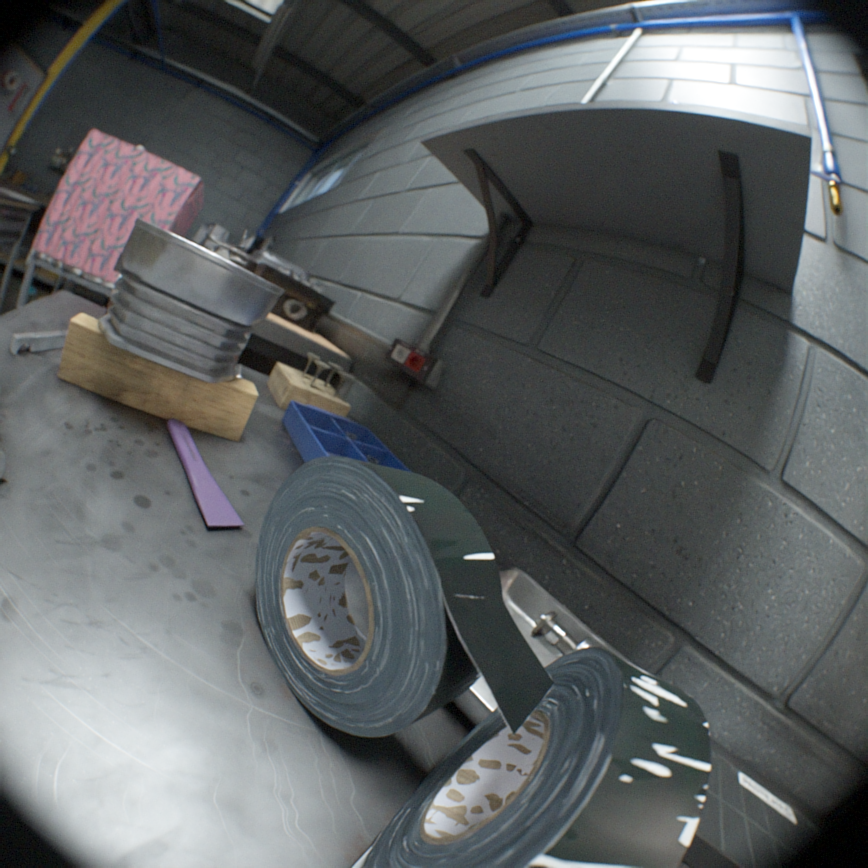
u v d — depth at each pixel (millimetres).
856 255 138
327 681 112
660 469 341
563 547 397
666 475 334
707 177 213
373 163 1399
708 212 260
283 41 1520
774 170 126
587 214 447
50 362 178
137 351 216
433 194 864
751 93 221
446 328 655
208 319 250
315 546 153
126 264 187
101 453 170
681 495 315
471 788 79
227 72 1842
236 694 103
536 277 541
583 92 587
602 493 386
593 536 373
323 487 140
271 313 790
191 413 292
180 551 162
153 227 178
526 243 582
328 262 1205
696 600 261
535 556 415
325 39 1485
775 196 151
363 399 758
